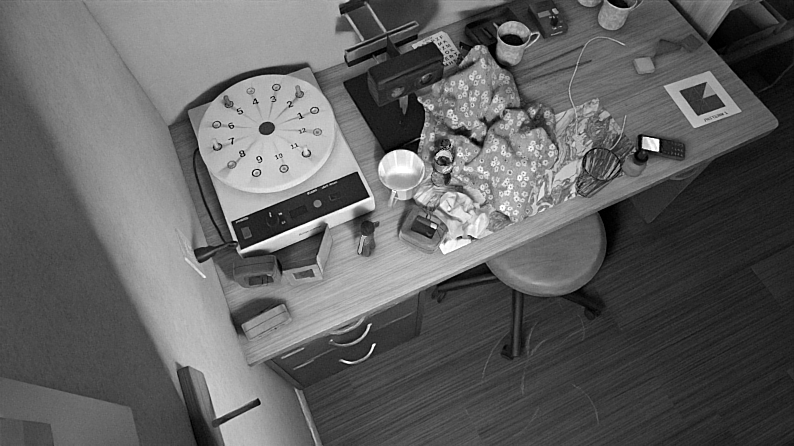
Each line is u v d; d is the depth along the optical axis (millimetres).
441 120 1428
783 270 2057
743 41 1891
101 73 990
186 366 721
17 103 576
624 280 2046
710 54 1560
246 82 1388
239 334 1230
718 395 1868
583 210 1354
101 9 1115
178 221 1112
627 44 1579
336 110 1490
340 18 1416
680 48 1565
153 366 647
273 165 1283
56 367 439
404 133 1429
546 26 1571
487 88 1386
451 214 1329
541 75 1525
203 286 1091
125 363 572
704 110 1475
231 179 1268
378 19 1348
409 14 1514
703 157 1415
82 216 623
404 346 1949
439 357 1932
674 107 1483
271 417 1221
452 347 1946
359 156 1426
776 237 2114
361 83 1501
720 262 2073
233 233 1255
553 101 1495
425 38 1596
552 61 1555
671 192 1937
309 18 1371
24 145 550
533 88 1515
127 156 928
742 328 1965
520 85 1520
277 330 1233
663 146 1413
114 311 601
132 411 542
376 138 1430
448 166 1290
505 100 1406
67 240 557
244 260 1200
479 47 1374
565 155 1420
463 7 1585
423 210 1308
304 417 1752
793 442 1803
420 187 1384
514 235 1327
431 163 1415
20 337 407
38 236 500
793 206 2170
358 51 1269
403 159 1361
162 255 887
